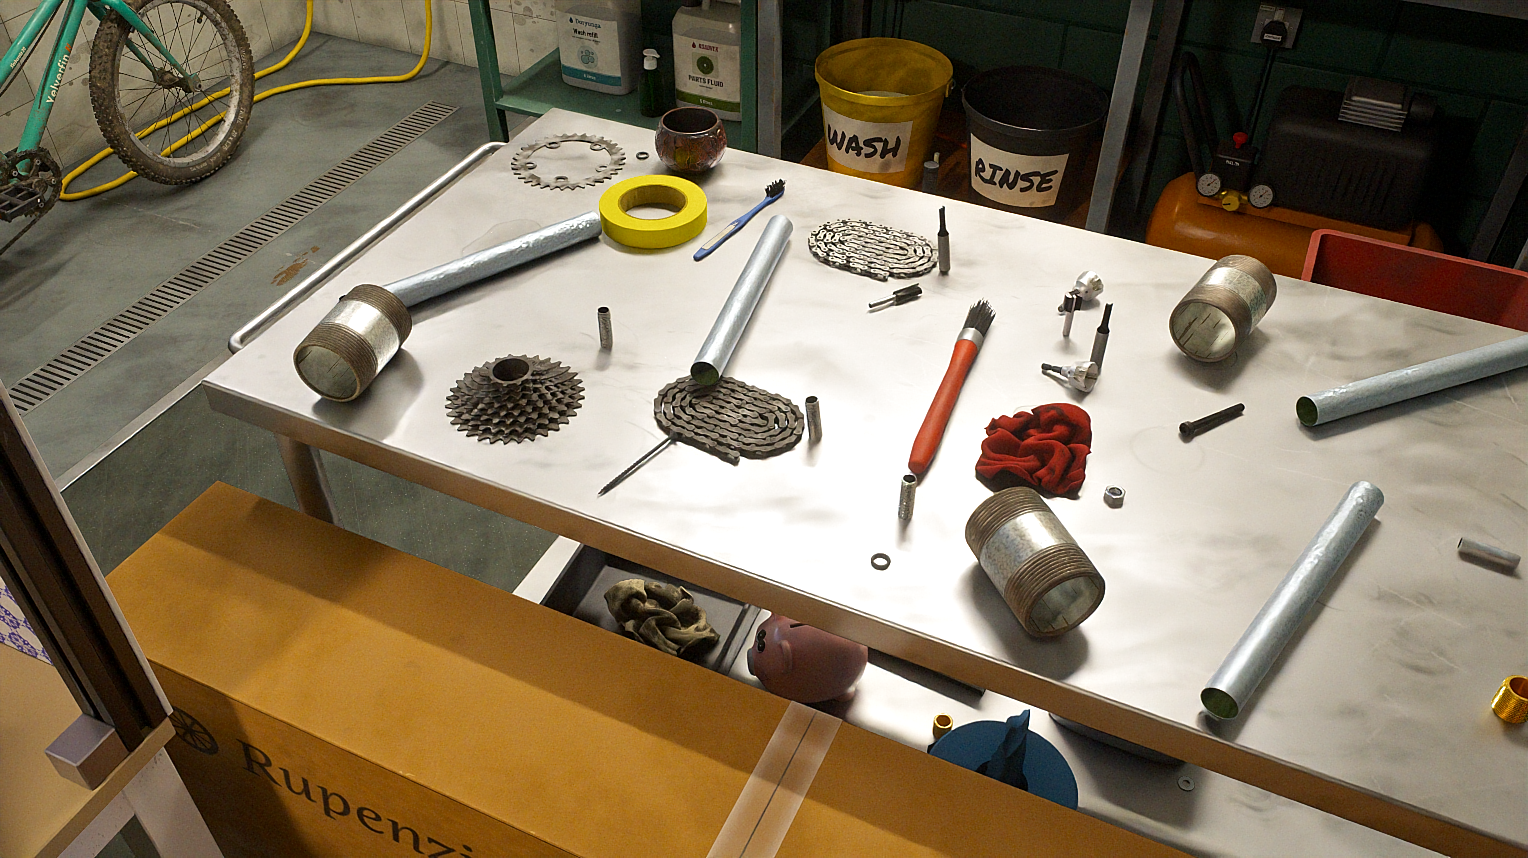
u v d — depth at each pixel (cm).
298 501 132.0
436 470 113.0
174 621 113.8
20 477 83.4
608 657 110.7
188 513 124.4
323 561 119.5
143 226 303.4
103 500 231.1
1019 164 254.4
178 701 113.8
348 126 342.7
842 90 260.4
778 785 100.8
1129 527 106.3
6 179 267.4
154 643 111.9
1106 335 120.0
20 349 265.8
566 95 310.2
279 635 112.6
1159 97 281.5
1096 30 285.0
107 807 100.9
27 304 278.4
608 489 109.8
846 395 119.8
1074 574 92.6
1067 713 95.4
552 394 118.1
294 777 112.7
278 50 380.2
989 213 145.2
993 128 250.9
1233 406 117.3
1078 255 138.4
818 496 109.2
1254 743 89.8
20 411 250.0
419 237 141.2
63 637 90.9
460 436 115.2
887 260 136.4
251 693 107.7
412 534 224.4
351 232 301.3
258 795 119.9
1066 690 93.9
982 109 270.8
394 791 104.4
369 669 109.7
